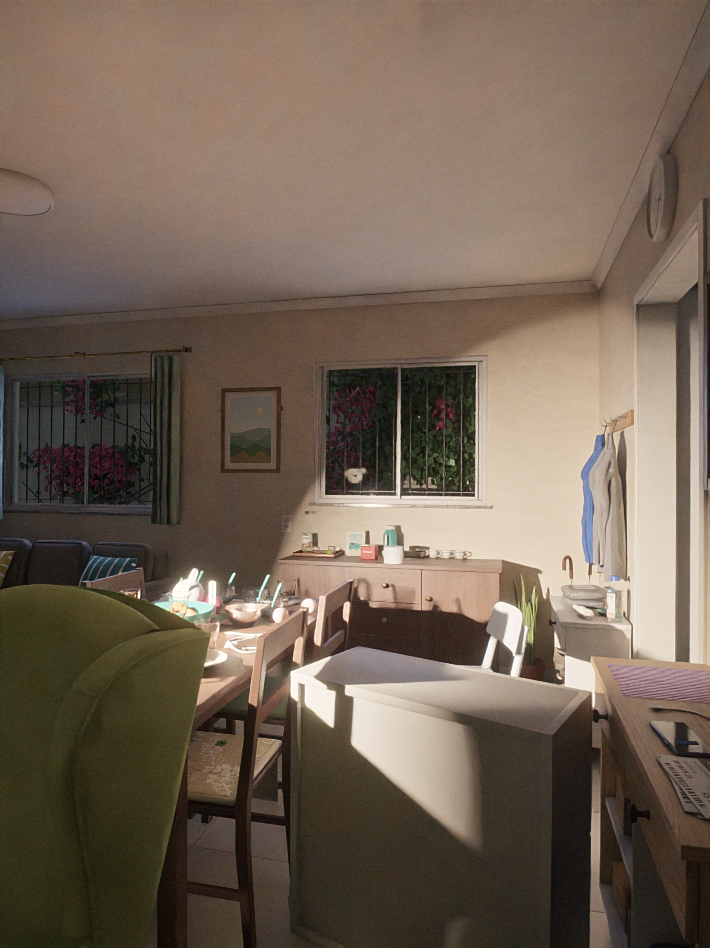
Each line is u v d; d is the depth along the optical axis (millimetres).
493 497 4047
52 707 1132
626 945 1544
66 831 933
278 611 2362
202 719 1662
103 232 3155
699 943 880
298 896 1767
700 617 1818
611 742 1519
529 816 1395
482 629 3647
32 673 1178
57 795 920
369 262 3583
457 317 4117
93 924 952
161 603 2343
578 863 1532
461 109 2081
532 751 1394
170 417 4525
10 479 4998
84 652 1141
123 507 4764
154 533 4646
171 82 1944
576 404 3929
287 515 4382
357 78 1921
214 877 2017
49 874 1037
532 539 3985
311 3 1613
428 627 3724
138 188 2669
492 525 4047
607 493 2948
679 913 914
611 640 2830
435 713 1517
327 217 2964
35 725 1136
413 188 2659
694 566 2722
